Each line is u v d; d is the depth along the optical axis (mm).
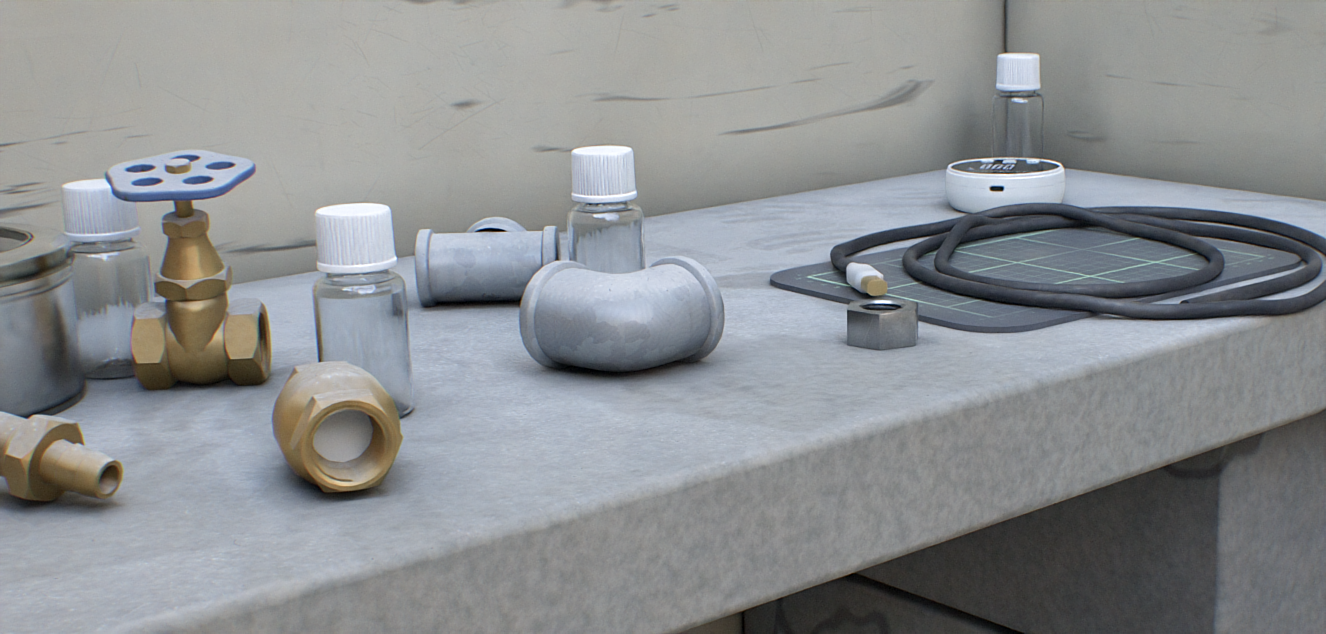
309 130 1021
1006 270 985
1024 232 1088
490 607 624
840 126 1280
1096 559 1043
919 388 775
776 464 699
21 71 915
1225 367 880
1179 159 1275
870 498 736
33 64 918
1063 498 818
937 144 1346
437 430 728
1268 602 1014
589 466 680
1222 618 990
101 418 752
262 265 1016
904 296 929
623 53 1150
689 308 798
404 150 1061
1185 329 866
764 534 701
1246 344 888
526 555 630
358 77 1035
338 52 1024
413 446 708
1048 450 804
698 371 808
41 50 919
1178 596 1006
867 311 839
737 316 907
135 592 566
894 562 1164
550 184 1131
